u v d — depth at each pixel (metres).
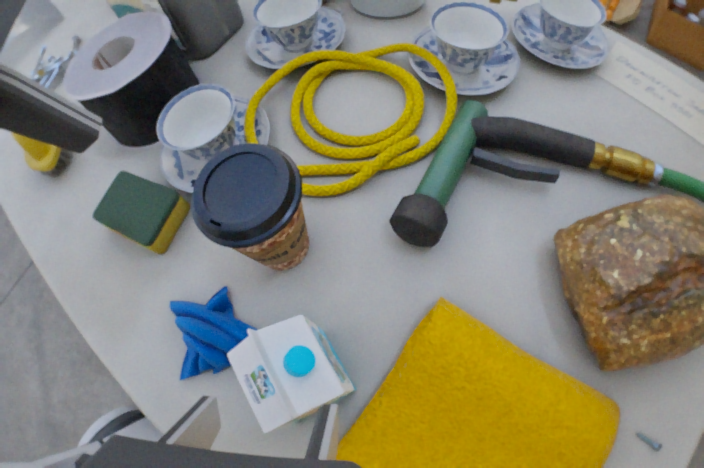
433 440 0.270
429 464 0.263
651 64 0.419
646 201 0.283
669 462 0.250
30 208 0.423
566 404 0.249
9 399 1.038
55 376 1.063
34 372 1.073
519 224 0.352
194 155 0.369
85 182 0.427
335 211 0.375
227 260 0.366
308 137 0.400
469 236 0.352
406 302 0.334
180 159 0.412
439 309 0.293
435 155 0.356
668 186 0.335
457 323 0.285
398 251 0.353
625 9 1.461
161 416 0.311
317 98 0.436
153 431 0.405
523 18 0.449
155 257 0.375
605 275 0.260
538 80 0.420
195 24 0.436
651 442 0.256
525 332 0.313
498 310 0.323
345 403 0.305
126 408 0.431
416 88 0.403
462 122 0.364
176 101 0.375
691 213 0.260
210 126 0.411
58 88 0.515
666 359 0.246
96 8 0.604
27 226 0.412
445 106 0.414
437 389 0.273
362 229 0.365
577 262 0.284
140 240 0.348
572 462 0.239
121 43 0.392
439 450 0.267
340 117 0.421
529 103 0.407
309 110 0.415
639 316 0.239
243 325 0.330
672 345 0.234
